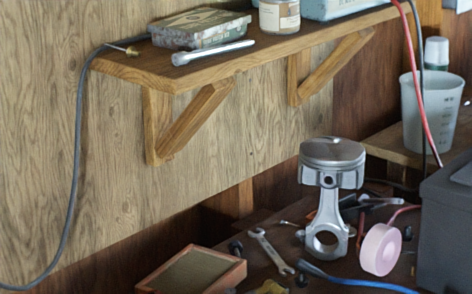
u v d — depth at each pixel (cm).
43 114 100.0
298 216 133.2
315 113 141.5
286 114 135.6
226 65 98.6
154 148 112.5
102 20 103.1
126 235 115.5
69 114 103.0
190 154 121.0
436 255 109.8
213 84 101.0
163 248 137.1
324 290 113.4
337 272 117.5
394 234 115.5
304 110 138.9
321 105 142.2
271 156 135.4
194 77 95.1
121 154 111.1
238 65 100.2
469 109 169.7
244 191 134.7
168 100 112.3
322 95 141.7
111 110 107.8
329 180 115.0
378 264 114.0
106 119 107.6
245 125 128.6
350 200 135.9
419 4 170.8
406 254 121.6
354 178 113.9
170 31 102.4
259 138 131.9
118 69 99.3
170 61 99.3
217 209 138.1
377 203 136.7
